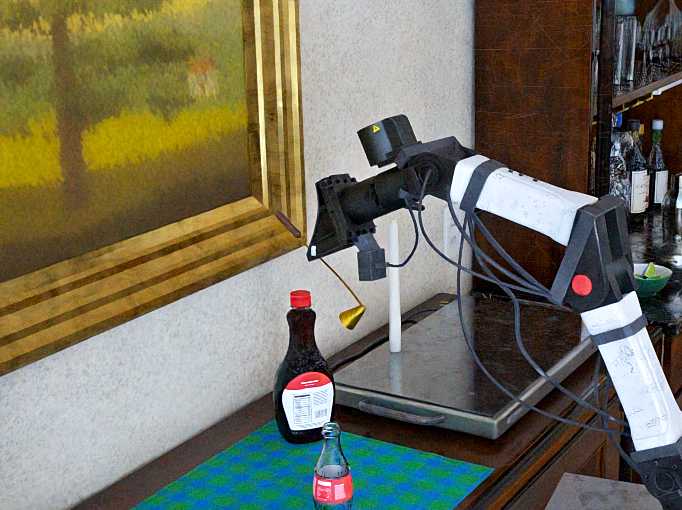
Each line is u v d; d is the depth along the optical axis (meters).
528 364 2.007
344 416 1.939
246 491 1.688
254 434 1.877
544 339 2.124
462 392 1.896
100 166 1.606
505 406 1.839
